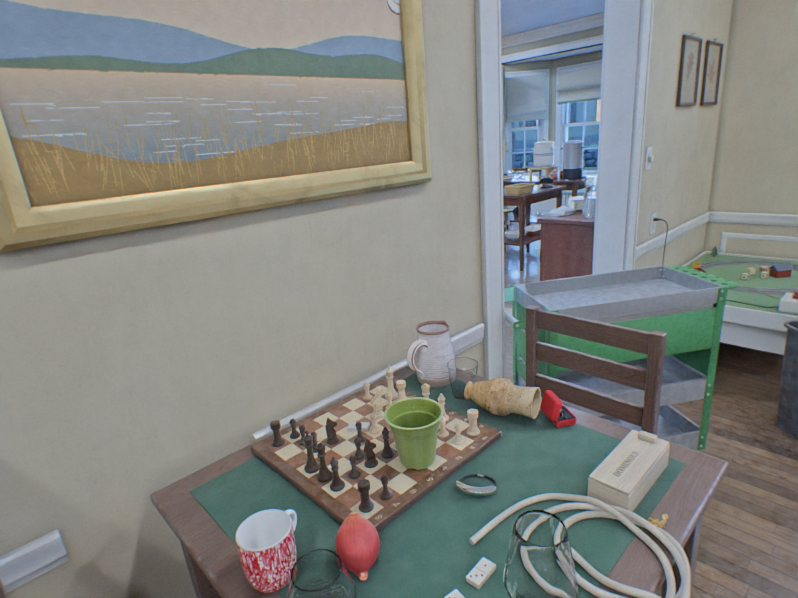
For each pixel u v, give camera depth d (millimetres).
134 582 1032
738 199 3284
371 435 1103
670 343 1848
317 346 1259
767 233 3220
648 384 1269
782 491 1874
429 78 1367
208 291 1034
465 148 1525
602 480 854
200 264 1012
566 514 854
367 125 1240
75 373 888
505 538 814
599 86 7177
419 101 1320
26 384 840
